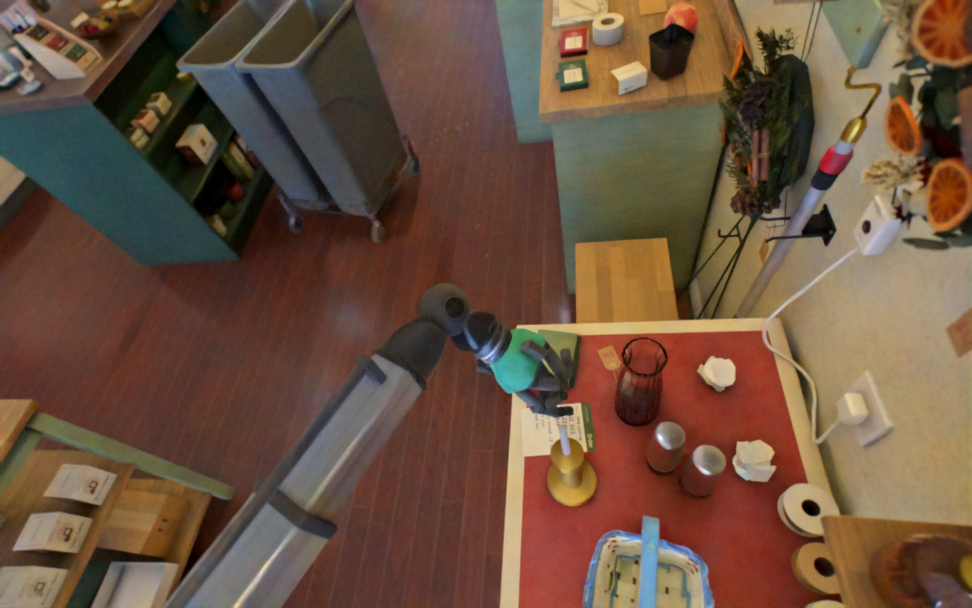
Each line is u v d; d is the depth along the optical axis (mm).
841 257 775
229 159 2539
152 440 2000
